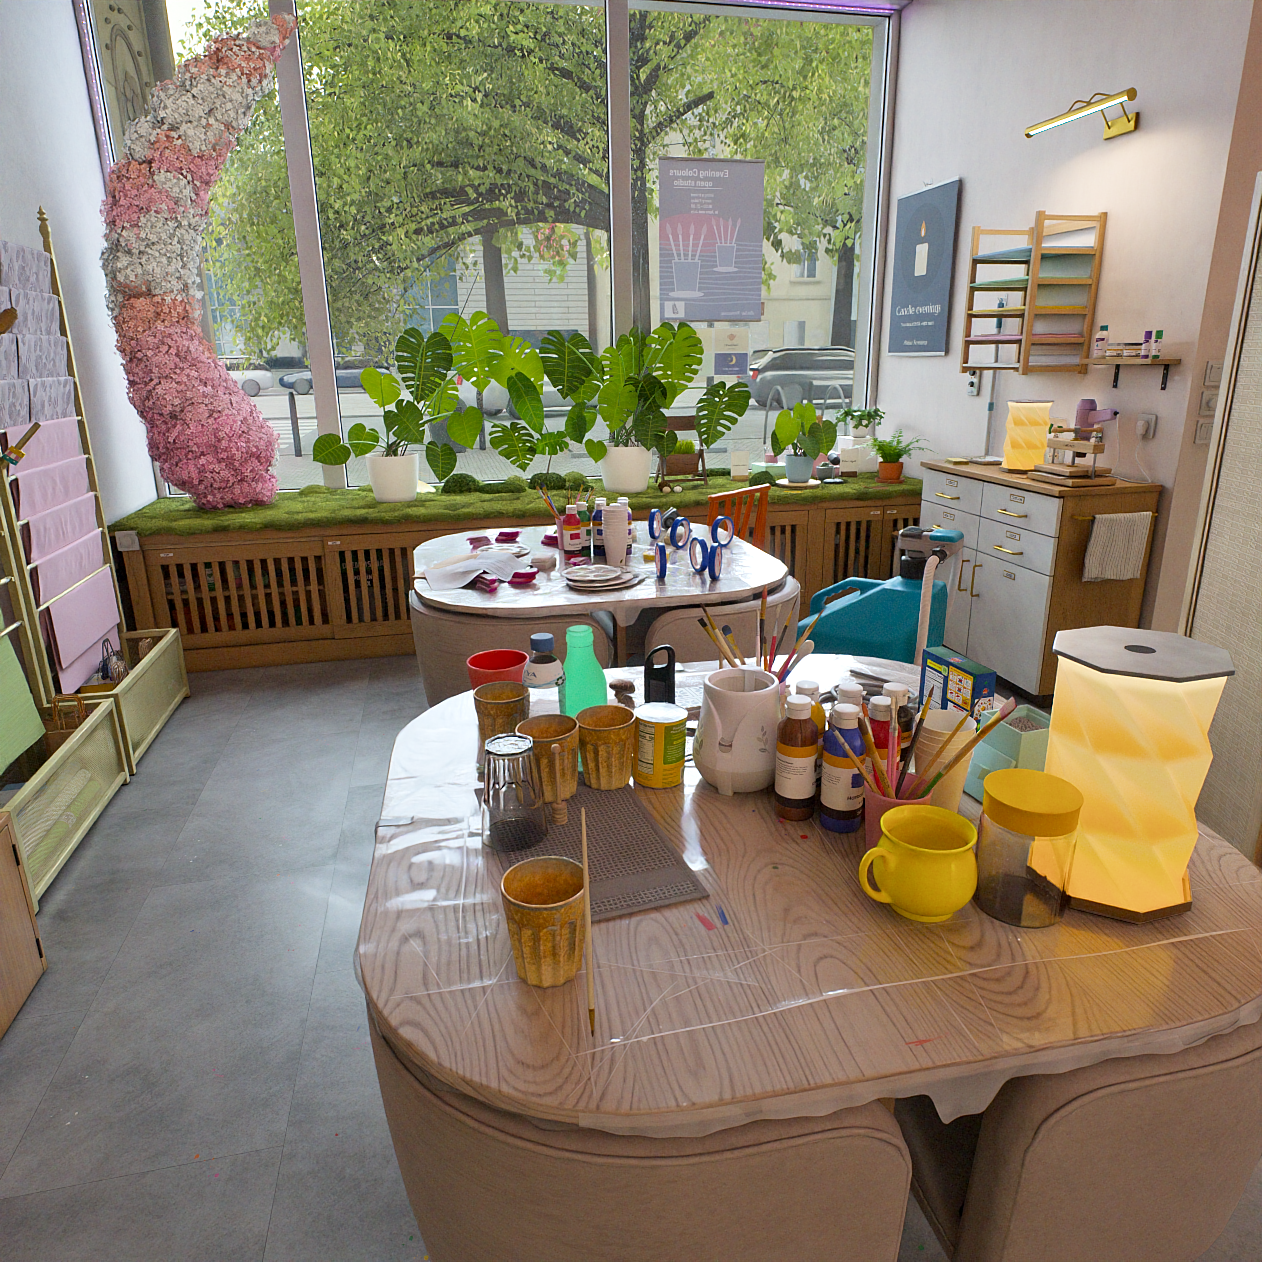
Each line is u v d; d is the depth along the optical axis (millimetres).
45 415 2994
